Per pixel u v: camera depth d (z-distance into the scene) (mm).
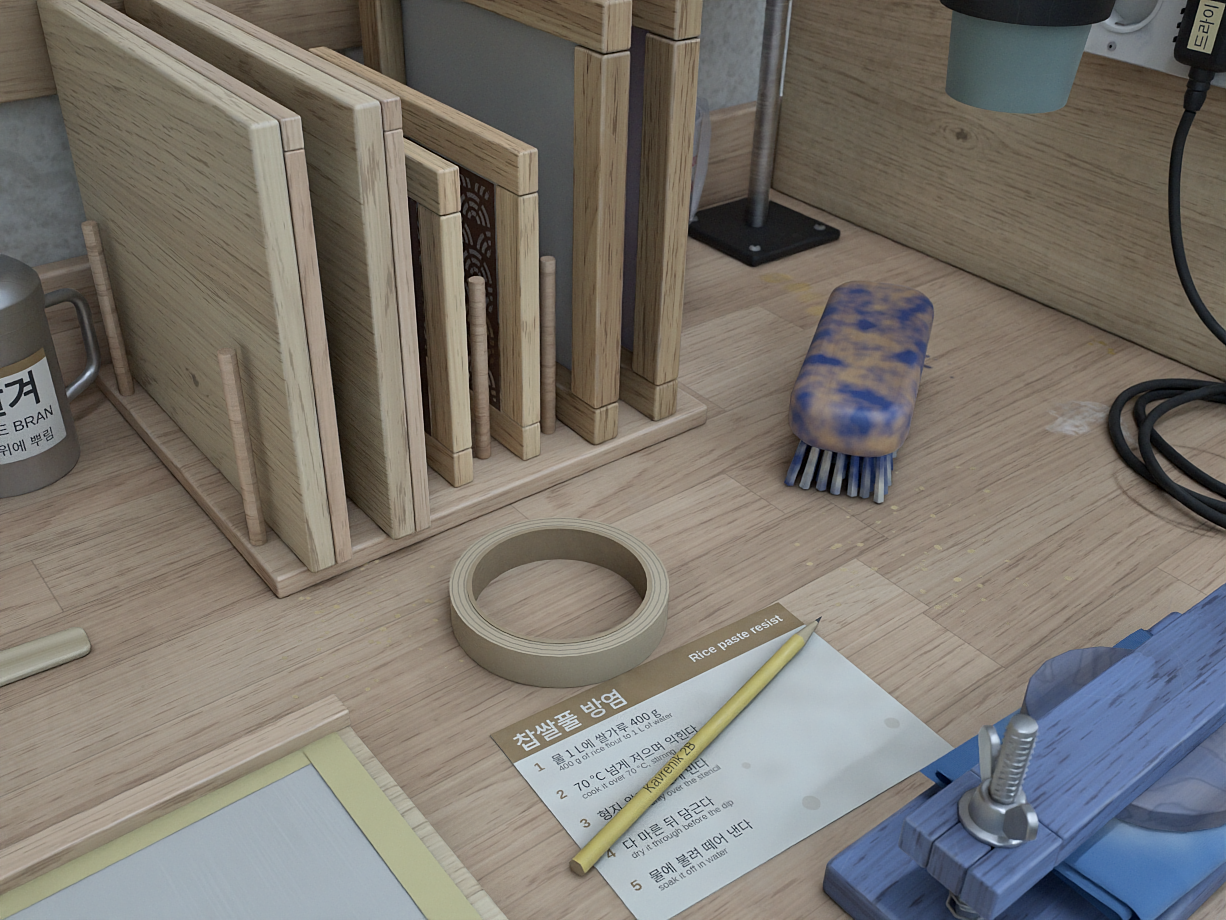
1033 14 471
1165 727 398
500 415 612
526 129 604
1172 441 666
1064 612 542
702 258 854
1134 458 640
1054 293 795
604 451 624
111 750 459
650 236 594
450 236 518
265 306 465
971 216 827
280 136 428
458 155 560
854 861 406
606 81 520
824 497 612
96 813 409
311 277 461
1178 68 643
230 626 519
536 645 488
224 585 541
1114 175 734
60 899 389
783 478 625
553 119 583
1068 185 761
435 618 527
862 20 844
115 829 407
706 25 876
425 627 522
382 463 531
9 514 581
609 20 506
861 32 849
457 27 623
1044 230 785
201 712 476
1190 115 631
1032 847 356
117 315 629
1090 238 761
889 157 865
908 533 588
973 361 737
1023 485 626
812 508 603
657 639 513
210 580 544
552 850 426
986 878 347
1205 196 695
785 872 421
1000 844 355
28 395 574
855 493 610
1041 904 394
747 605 540
